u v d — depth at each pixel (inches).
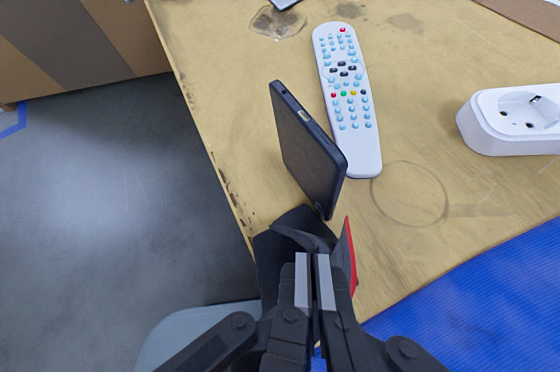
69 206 49.35
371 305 10.32
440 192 11.53
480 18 14.94
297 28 17.52
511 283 9.72
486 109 11.13
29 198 52.10
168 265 40.90
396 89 14.11
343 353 3.93
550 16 14.00
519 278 9.73
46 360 38.73
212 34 18.98
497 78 13.23
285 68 16.28
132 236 44.19
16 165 56.67
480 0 15.33
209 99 16.47
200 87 17.04
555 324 9.13
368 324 9.99
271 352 4.01
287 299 5.09
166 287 39.55
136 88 59.16
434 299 9.92
